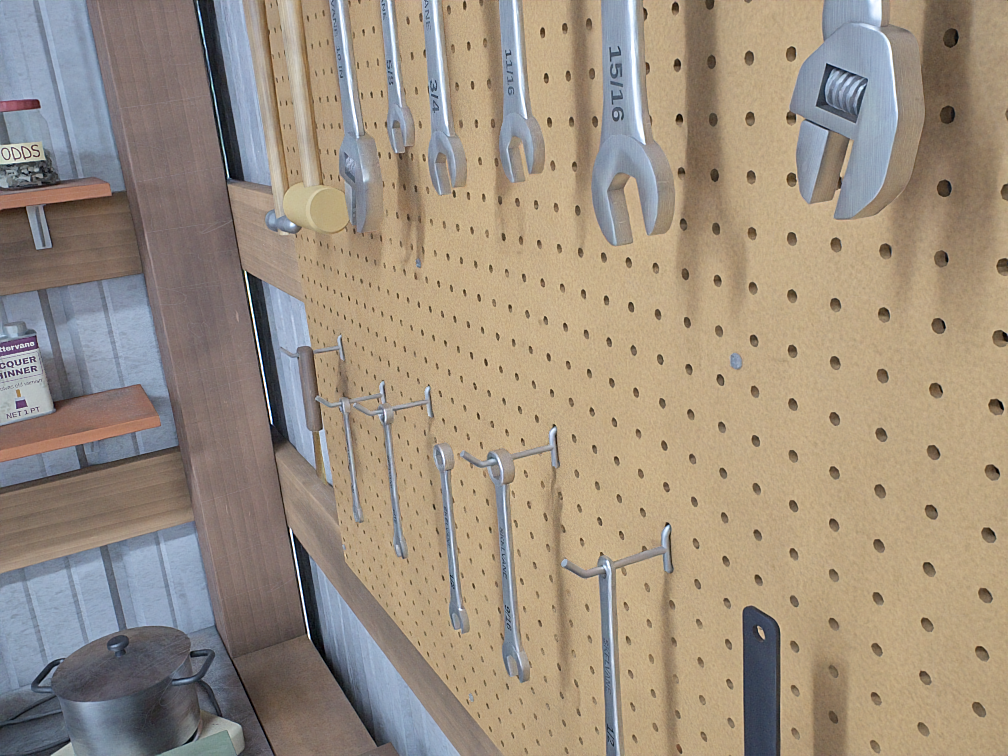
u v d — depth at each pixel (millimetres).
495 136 644
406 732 1457
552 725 777
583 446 628
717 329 480
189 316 1577
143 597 1825
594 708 700
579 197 566
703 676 559
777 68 404
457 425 821
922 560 392
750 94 421
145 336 1722
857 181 313
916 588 398
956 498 370
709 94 445
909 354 375
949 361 359
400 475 996
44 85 1565
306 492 1534
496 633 846
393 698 1475
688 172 471
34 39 1545
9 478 1671
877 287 382
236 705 1606
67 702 1327
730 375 476
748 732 448
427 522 954
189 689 1405
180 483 1771
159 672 1353
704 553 530
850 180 316
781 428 451
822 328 413
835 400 416
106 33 1432
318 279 1114
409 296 857
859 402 404
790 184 414
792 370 436
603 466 610
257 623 1752
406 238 833
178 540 1832
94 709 1314
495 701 886
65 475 1694
